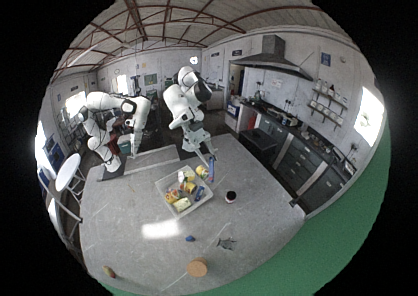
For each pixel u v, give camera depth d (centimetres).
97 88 302.4
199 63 511.4
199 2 71.6
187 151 105.3
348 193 21.2
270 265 27.3
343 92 64.3
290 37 96.9
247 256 39.8
